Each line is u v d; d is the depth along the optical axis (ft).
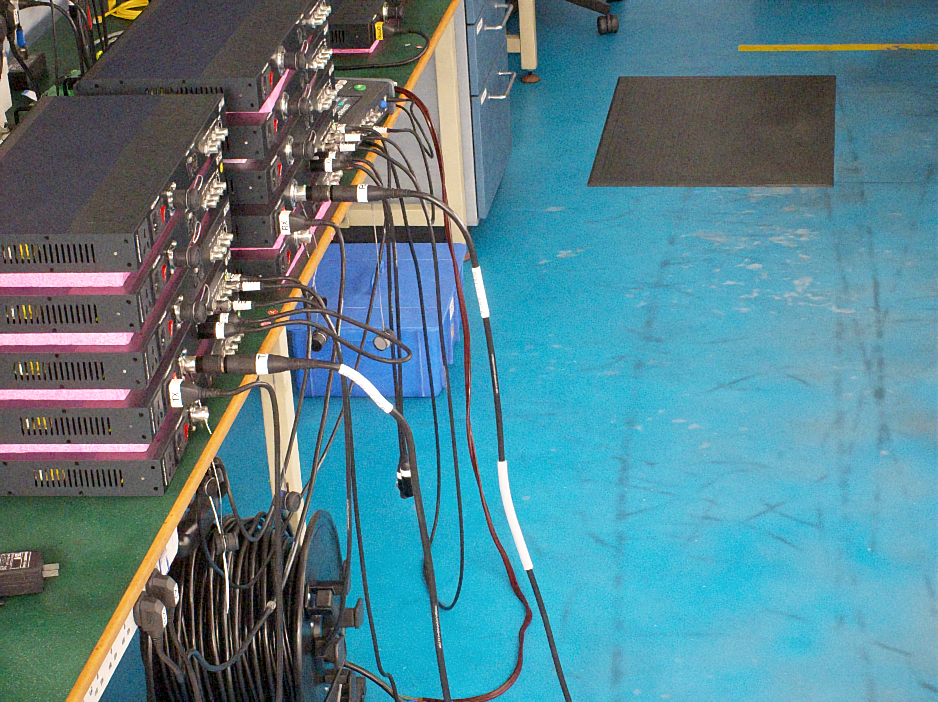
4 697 6.784
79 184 7.933
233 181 9.156
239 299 9.126
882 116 17.645
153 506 7.819
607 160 17.085
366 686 10.745
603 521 12.109
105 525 7.716
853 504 12.118
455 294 14.108
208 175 8.625
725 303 14.595
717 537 11.884
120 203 7.738
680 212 16.069
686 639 11.008
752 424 13.033
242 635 9.756
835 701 10.457
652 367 13.796
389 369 13.530
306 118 9.876
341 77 11.443
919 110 17.721
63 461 7.864
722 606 11.263
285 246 9.472
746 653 10.866
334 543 10.401
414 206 15.422
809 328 14.174
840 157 16.881
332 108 10.395
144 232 7.618
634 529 12.012
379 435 13.182
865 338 13.994
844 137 17.267
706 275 15.024
